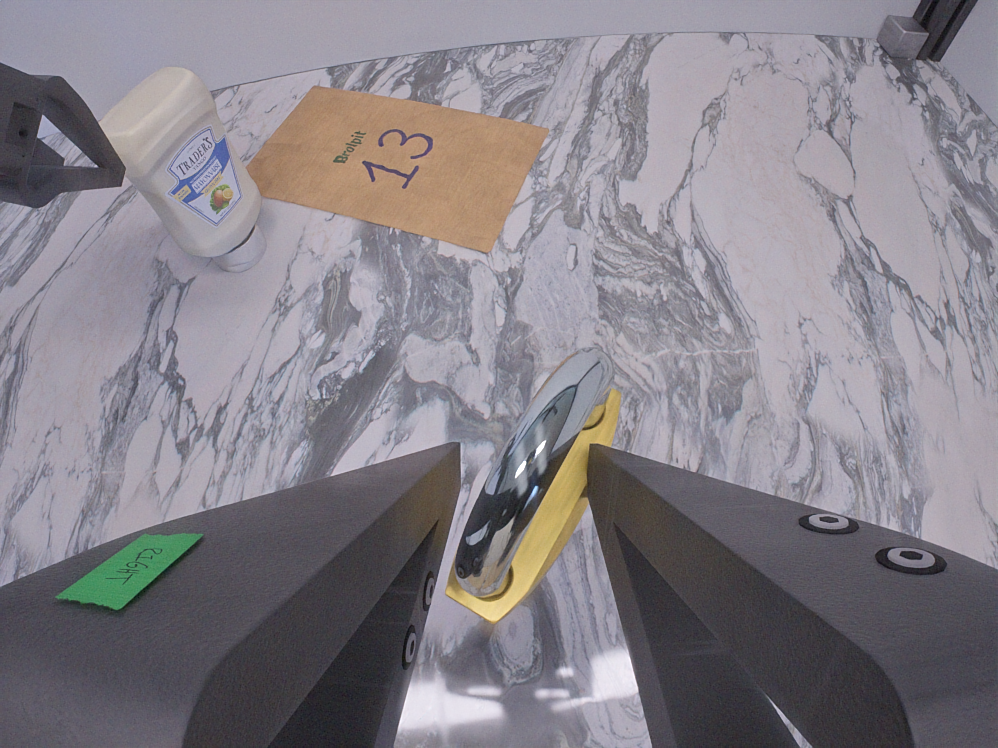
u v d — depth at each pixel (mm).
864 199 408
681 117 454
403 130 454
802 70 490
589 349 80
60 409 347
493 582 73
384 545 57
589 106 462
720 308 363
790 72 488
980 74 461
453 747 253
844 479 306
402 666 66
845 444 316
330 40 480
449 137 447
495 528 67
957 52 483
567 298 371
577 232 397
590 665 269
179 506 314
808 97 469
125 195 440
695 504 59
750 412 329
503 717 259
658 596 72
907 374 336
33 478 324
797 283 371
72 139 208
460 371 349
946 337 347
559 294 372
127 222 425
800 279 373
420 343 359
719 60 495
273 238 406
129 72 461
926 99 476
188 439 334
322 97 481
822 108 462
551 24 498
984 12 435
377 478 70
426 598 77
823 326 355
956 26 466
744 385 337
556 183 420
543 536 97
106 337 372
